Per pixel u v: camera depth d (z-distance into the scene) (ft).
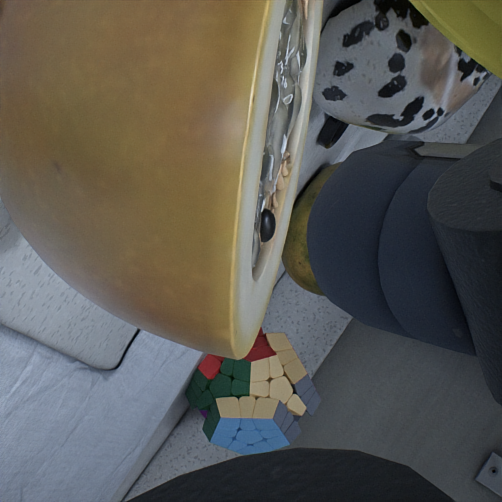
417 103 1.179
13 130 0.408
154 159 0.367
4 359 0.787
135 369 1.296
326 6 1.127
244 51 0.356
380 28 1.137
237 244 0.373
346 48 1.160
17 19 0.410
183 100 0.361
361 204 0.236
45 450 1.097
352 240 0.235
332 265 0.243
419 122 1.211
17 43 0.406
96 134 0.377
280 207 0.513
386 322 0.236
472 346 0.215
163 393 1.635
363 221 0.233
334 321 2.246
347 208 0.240
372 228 0.231
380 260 0.226
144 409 1.554
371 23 1.140
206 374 1.909
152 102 0.365
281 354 1.923
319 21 0.563
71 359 0.995
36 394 0.931
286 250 1.759
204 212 0.366
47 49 0.391
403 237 0.220
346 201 0.242
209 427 1.919
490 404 2.208
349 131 1.908
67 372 0.997
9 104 0.409
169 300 0.395
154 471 2.165
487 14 0.942
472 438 2.186
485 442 2.180
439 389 2.233
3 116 0.413
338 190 0.247
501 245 0.185
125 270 0.394
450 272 0.206
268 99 0.396
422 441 2.196
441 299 0.211
